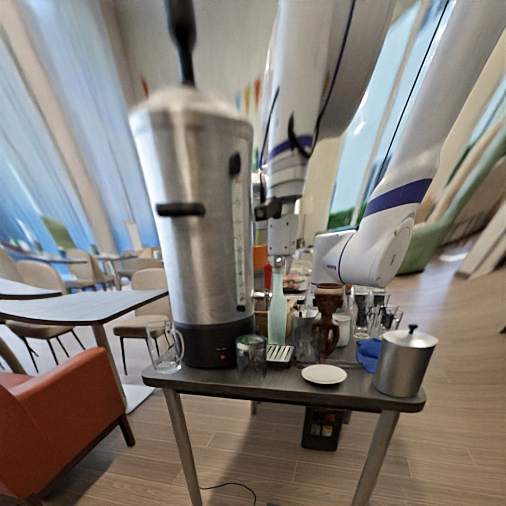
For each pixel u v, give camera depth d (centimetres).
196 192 57.2
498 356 261.4
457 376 240.1
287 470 158.7
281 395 72.5
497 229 506.8
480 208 748.6
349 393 67.9
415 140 90.5
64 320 150.1
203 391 78.6
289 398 72.4
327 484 148.9
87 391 139.3
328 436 162.1
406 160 91.3
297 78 64.4
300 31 63.5
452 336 318.6
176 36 59.2
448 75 88.1
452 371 248.5
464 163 697.7
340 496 142.1
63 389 124.8
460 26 87.5
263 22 817.4
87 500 148.7
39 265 270.2
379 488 144.8
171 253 65.3
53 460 125.8
